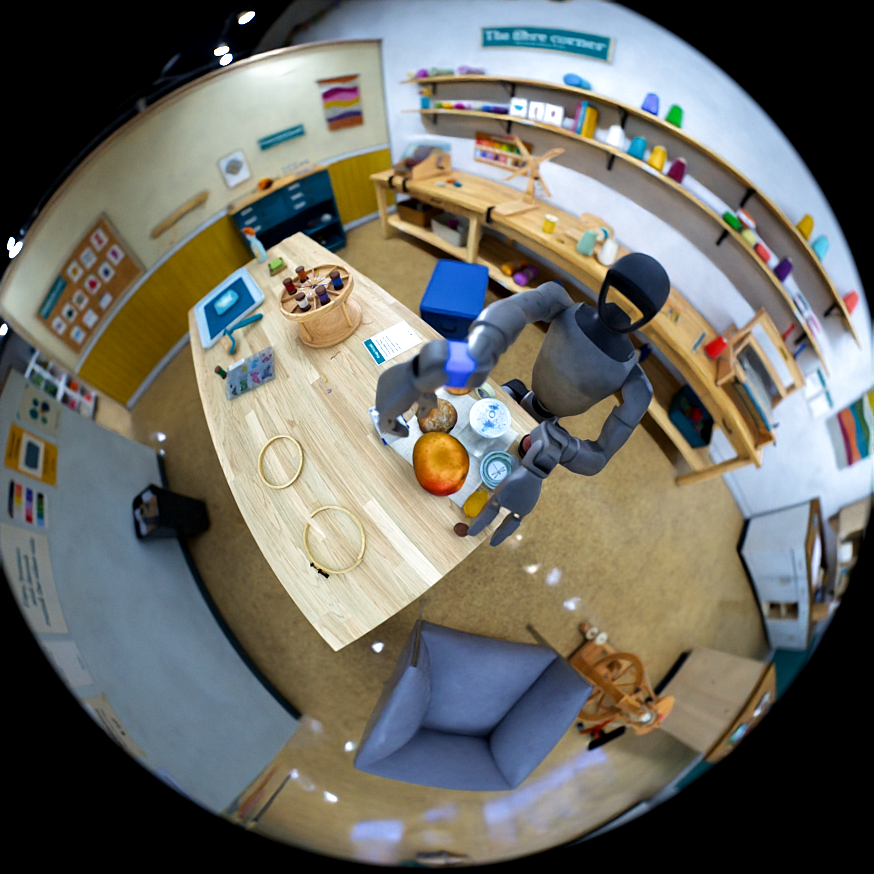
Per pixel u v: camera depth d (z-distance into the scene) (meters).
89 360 0.963
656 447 1.444
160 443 1.547
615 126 0.518
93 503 0.542
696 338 0.891
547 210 1.337
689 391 1.226
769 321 0.423
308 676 0.930
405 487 0.593
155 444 1.543
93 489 0.584
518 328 0.395
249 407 0.687
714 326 0.925
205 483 1.422
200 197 1.075
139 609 0.478
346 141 1.565
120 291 0.986
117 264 0.806
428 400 0.411
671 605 0.957
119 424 1.646
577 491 1.373
